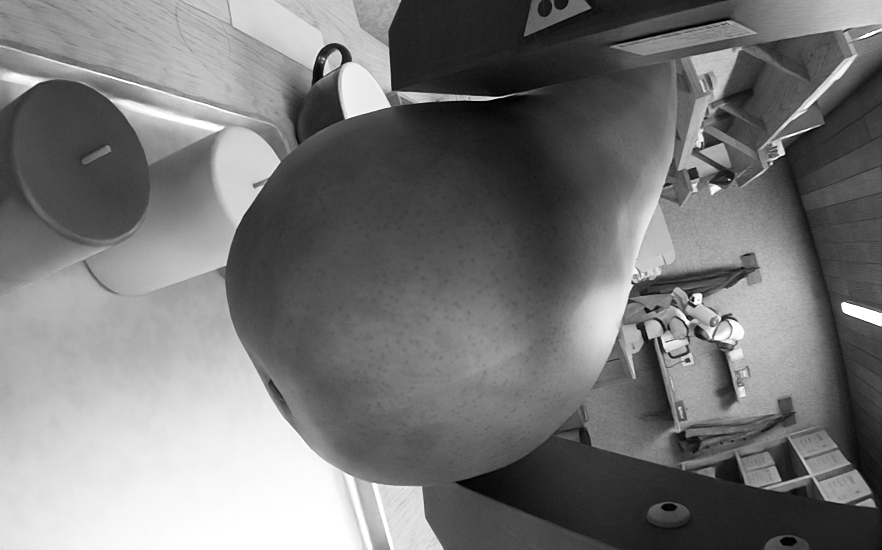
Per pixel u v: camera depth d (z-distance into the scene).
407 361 0.071
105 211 0.172
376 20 0.807
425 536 0.456
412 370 0.071
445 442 0.075
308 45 0.543
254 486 0.305
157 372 0.274
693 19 0.062
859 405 3.477
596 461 0.096
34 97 0.158
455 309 0.071
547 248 0.075
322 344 0.073
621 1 0.065
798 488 3.605
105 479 0.227
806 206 3.835
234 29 0.438
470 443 0.076
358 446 0.077
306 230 0.076
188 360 0.294
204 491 0.273
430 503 0.100
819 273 3.866
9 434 0.197
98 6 0.313
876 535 0.055
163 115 0.332
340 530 0.356
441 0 0.088
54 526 0.198
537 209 0.076
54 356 0.226
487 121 0.085
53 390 0.221
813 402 3.822
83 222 0.163
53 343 0.228
